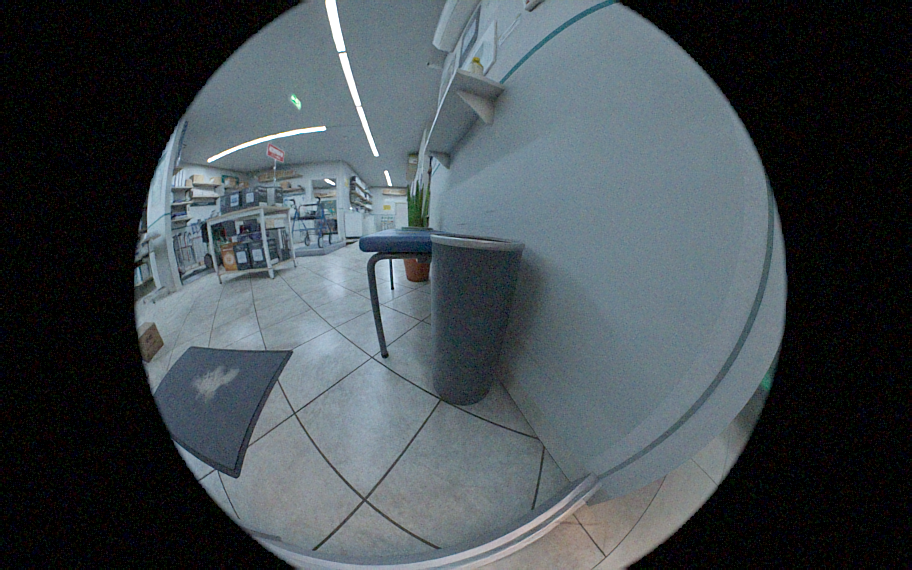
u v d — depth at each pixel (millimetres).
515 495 196
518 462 267
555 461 255
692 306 92
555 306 302
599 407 195
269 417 231
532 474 236
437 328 352
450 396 406
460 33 501
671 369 107
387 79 1212
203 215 1237
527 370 381
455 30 470
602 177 182
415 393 440
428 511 164
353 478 194
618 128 131
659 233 125
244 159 1700
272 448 167
